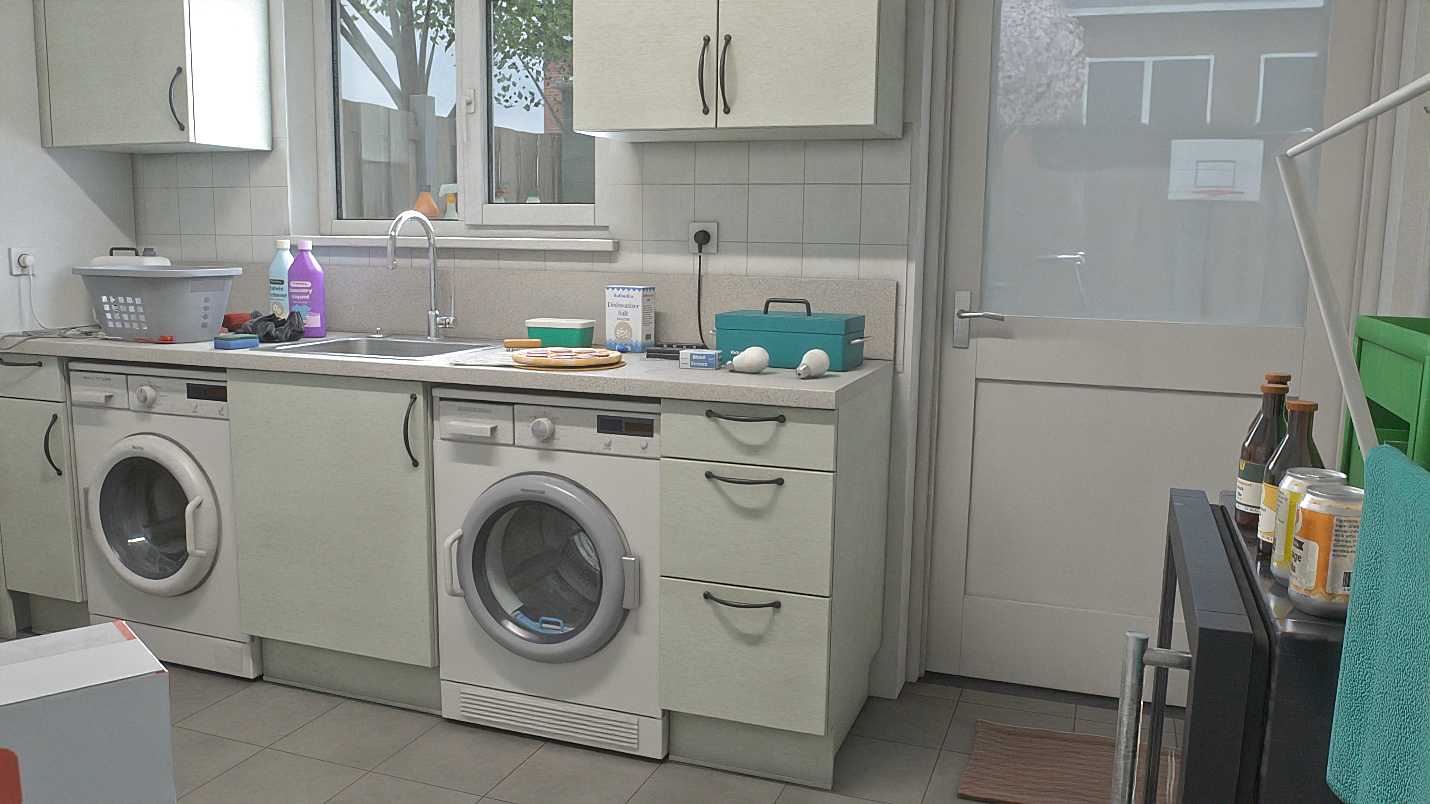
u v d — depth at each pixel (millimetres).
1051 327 2837
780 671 2351
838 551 2330
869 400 2524
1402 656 679
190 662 2998
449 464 2603
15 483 3096
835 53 2389
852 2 2361
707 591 2383
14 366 3029
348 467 2670
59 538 3064
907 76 2669
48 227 3285
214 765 2477
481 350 2847
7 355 3033
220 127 3139
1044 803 2351
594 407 2446
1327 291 859
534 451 2517
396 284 3239
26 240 3219
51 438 3018
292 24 3311
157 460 2870
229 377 2761
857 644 2588
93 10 3094
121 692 328
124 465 2940
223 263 3455
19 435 3062
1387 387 1231
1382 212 2471
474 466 2579
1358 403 862
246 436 2769
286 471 2740
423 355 3068
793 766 2451
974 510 2989
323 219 3480
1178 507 1415
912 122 2679
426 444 2595
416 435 2587
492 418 2538
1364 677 795
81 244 3399
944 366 2947
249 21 3211
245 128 3230
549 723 2611
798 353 2544
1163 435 2793
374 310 3279
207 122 3092
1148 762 1546
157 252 3565
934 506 3011
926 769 2524
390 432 2612
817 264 2809
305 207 3427
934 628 3061
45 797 318
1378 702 711
